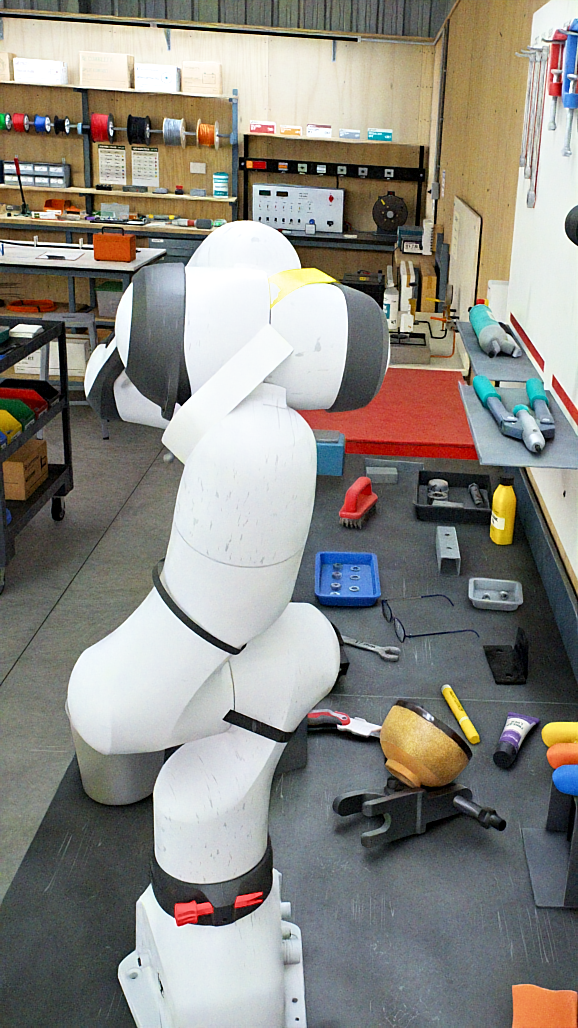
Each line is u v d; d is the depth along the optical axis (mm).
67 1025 961
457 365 3854
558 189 1900
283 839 1228
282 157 8100
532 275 2166
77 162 8006
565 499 1689
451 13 5944
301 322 777
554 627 1803
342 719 1446
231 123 8005
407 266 5275
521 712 1531
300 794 1312
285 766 1351
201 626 825
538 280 2082
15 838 2531
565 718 1523
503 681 1605
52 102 7917
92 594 3822
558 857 1222
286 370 779
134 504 4719
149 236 7653
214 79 7626
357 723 1453
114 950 1050
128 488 4914
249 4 8000
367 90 7956
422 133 8072
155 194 7891
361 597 1816
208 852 941
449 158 5600
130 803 1267
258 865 980
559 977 1053
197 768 953
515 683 1607
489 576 1993
